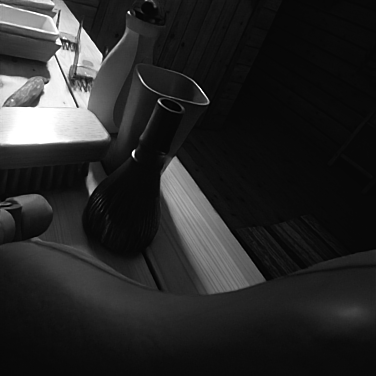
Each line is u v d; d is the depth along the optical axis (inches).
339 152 86.02
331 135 95.10
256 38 77.65
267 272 46.28
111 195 9.30
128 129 11.52
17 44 18.27
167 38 70.26
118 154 12.07
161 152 8.86
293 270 47.95
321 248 54.50
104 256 8.96
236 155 77.37
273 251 50.77
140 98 10.92
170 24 69.02
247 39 76.85
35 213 4.41
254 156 79.66
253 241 51.72
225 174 68.31
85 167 11.64
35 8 24.27
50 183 10.56
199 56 74.94
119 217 9.01
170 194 12.33
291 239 54.69
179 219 11.23
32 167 10.66
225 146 79.85
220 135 84.52
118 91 13.77
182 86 12.85
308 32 107.78
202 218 11.61
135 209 9.00
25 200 4.49
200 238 10.67
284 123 107.60
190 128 11.19
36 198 4.63
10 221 3.96
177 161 14.55
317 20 105.39
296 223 59.32
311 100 103.03
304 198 68.64
